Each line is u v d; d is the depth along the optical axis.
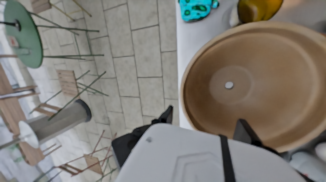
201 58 0.254
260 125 0.270
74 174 1.309
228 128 0.299
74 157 2.978
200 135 0.078
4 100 2.133
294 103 0.229
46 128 1.547
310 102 0.207
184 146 0.067
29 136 1.434
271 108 0.265
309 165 0.278
